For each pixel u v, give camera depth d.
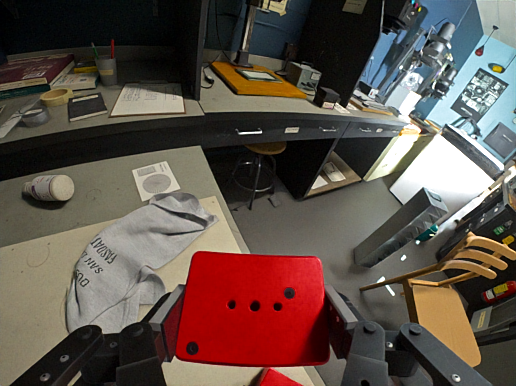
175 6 0.705
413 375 0.055
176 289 0.090
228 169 1.676
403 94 1.922
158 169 0.488
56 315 0.192
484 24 1.816
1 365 0.116
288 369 0.248
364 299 1.178
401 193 2.052
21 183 0.319
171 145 0.594
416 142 1.966
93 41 0.626
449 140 1.501
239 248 0.408
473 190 1.390
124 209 0.383
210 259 0.099
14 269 0.197
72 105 0.412
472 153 1.347
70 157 0.421
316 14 0.982
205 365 0.225
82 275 0.220
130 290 0.252
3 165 0.306
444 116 3.119
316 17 0.990
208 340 0.075
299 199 1.665
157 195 0.409
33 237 0.266
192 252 0.339
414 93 1.904
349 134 1.139
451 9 1.438
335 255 1.368
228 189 1.519
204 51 0.943
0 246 0.224
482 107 2.508
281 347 0.076
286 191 1.688
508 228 1.032
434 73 1.873
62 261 0.243
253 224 1.362
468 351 0.625
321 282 0.097
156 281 0.273
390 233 1.090
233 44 1.004
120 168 0.453
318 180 1.723
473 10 1.564
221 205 0.472
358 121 1.040
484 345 0.840
